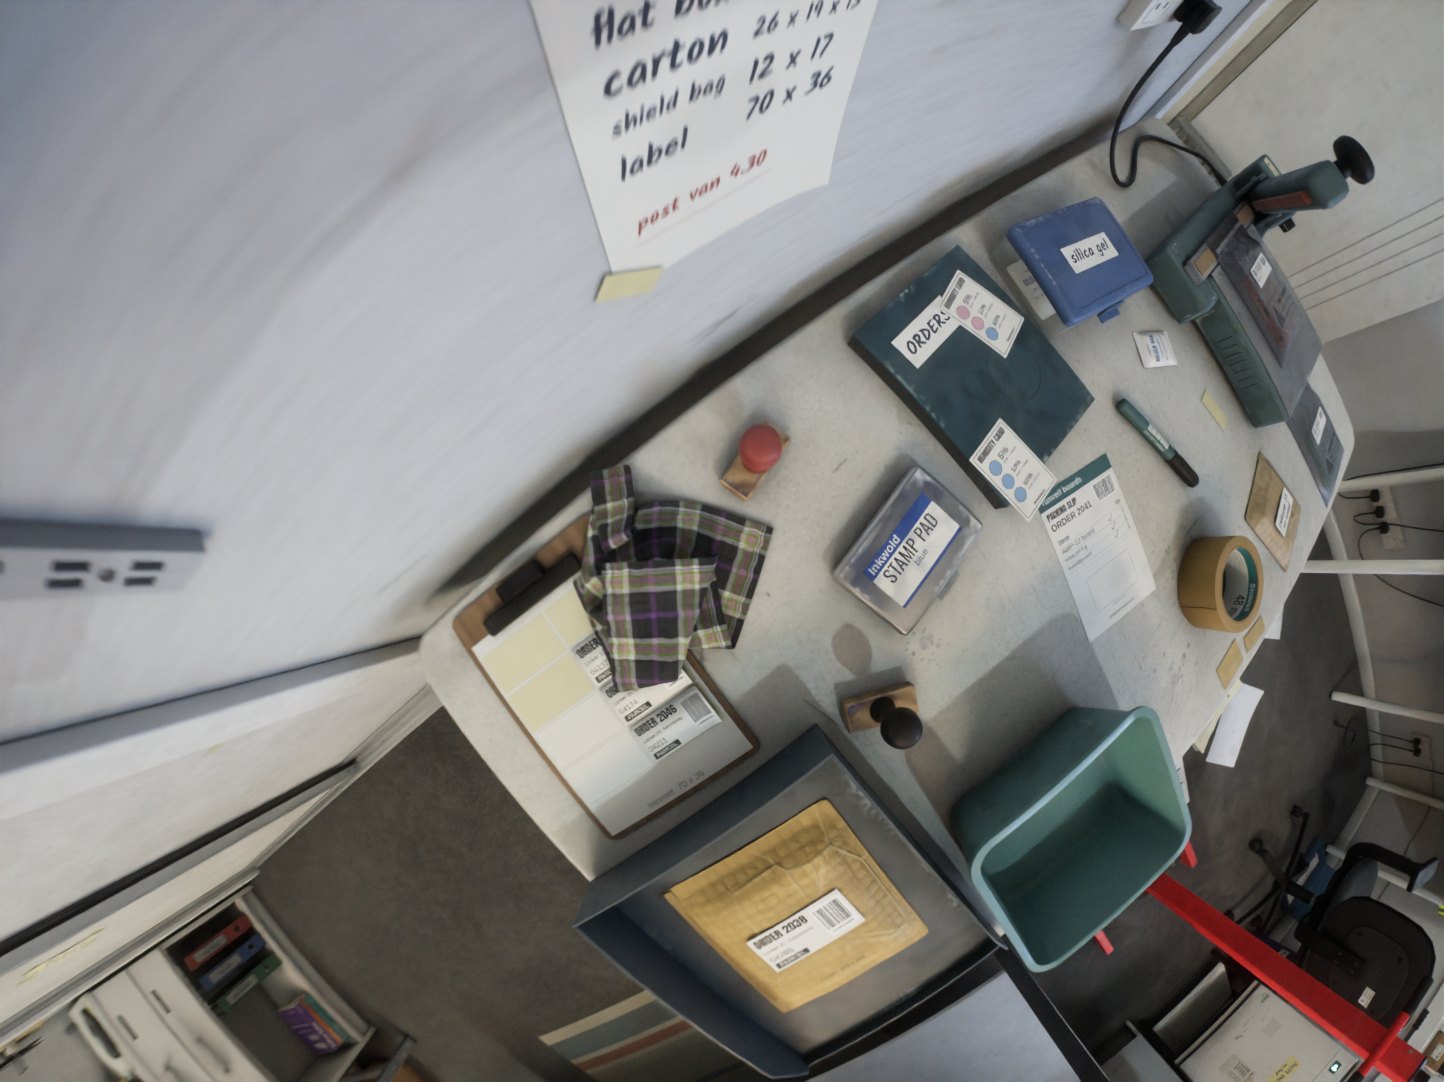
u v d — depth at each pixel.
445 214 0.121
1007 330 0.357
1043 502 0.373
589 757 0.362
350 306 0.122
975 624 0.370
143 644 0.136
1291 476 0.375
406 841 1.081
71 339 0.050
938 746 0.366
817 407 0.376
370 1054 1.038
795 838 0.351
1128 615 0.370
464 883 1.078
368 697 0.744
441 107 0.088
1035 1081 0.816
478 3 0.068
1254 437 0.376
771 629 0.370
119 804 0.258
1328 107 0.393
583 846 0.363
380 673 0.418
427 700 1.094
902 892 0.353
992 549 0.372
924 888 0.353
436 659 0.368
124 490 0.090
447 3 0.063
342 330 0.127
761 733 0.367
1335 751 1.078
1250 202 0.332
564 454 0.366
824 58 0.147
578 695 0.364
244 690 0.238
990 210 0.384
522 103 0.103
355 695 0.674
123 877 0.356
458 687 0.368
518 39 0.083
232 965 0.794
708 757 0.362
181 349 0.082
